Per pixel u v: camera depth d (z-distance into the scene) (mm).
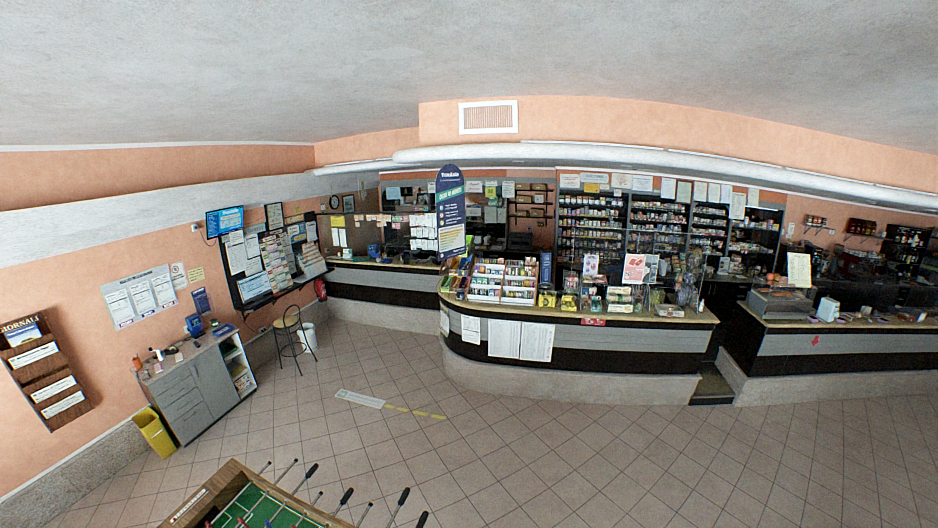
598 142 2264
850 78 718
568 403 3014
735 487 1584
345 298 4881
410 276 4400
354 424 2727
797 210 3538
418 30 1092
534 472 2189
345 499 1187
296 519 1075
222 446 2111
